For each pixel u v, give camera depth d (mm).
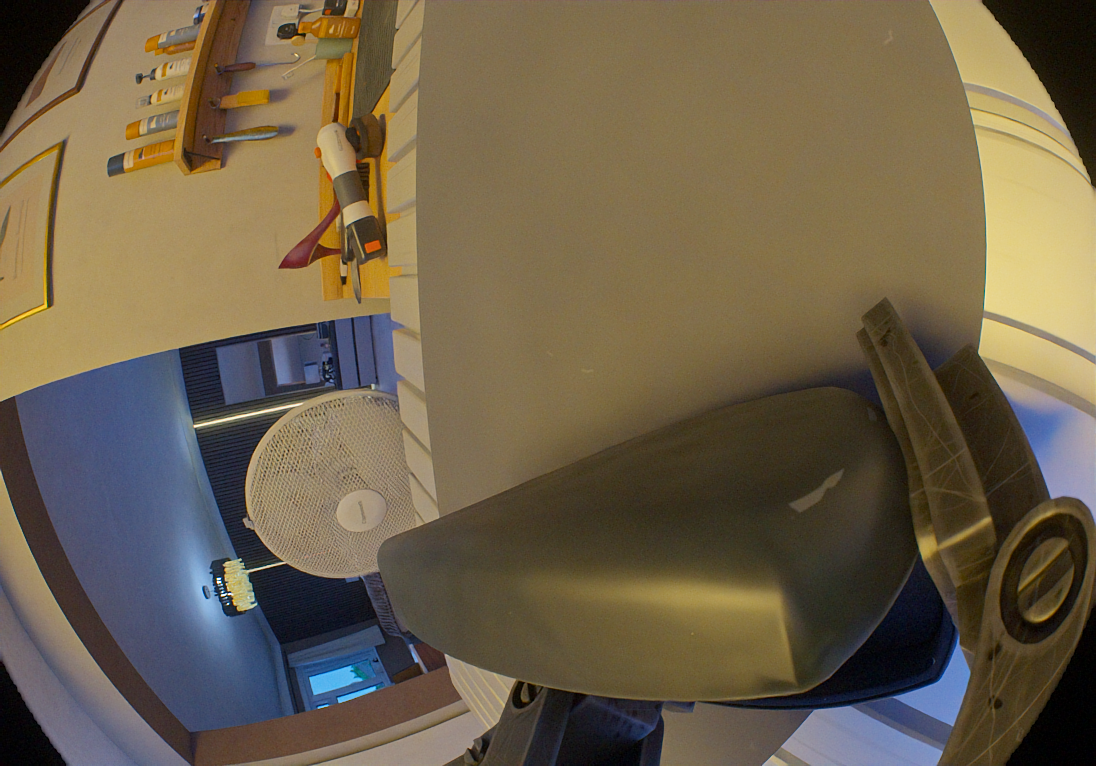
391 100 280
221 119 624
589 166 118
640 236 109
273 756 996
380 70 469
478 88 161
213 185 679
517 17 126
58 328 490
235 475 4004
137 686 741
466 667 402
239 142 683
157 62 445
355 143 467
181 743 796
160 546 2117
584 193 123
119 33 286
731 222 85
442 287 231
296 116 743
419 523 404
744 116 73
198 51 446
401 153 284
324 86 729
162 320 684
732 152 79
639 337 117
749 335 88
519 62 133
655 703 56
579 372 143
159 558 2026
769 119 68
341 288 902
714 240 90
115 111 425
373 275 613
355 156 478
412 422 345
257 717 2524
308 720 1234
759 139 72
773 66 61
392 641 5014
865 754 60
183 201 644
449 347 236
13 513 384
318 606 4882
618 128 104
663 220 101
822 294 70
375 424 742
